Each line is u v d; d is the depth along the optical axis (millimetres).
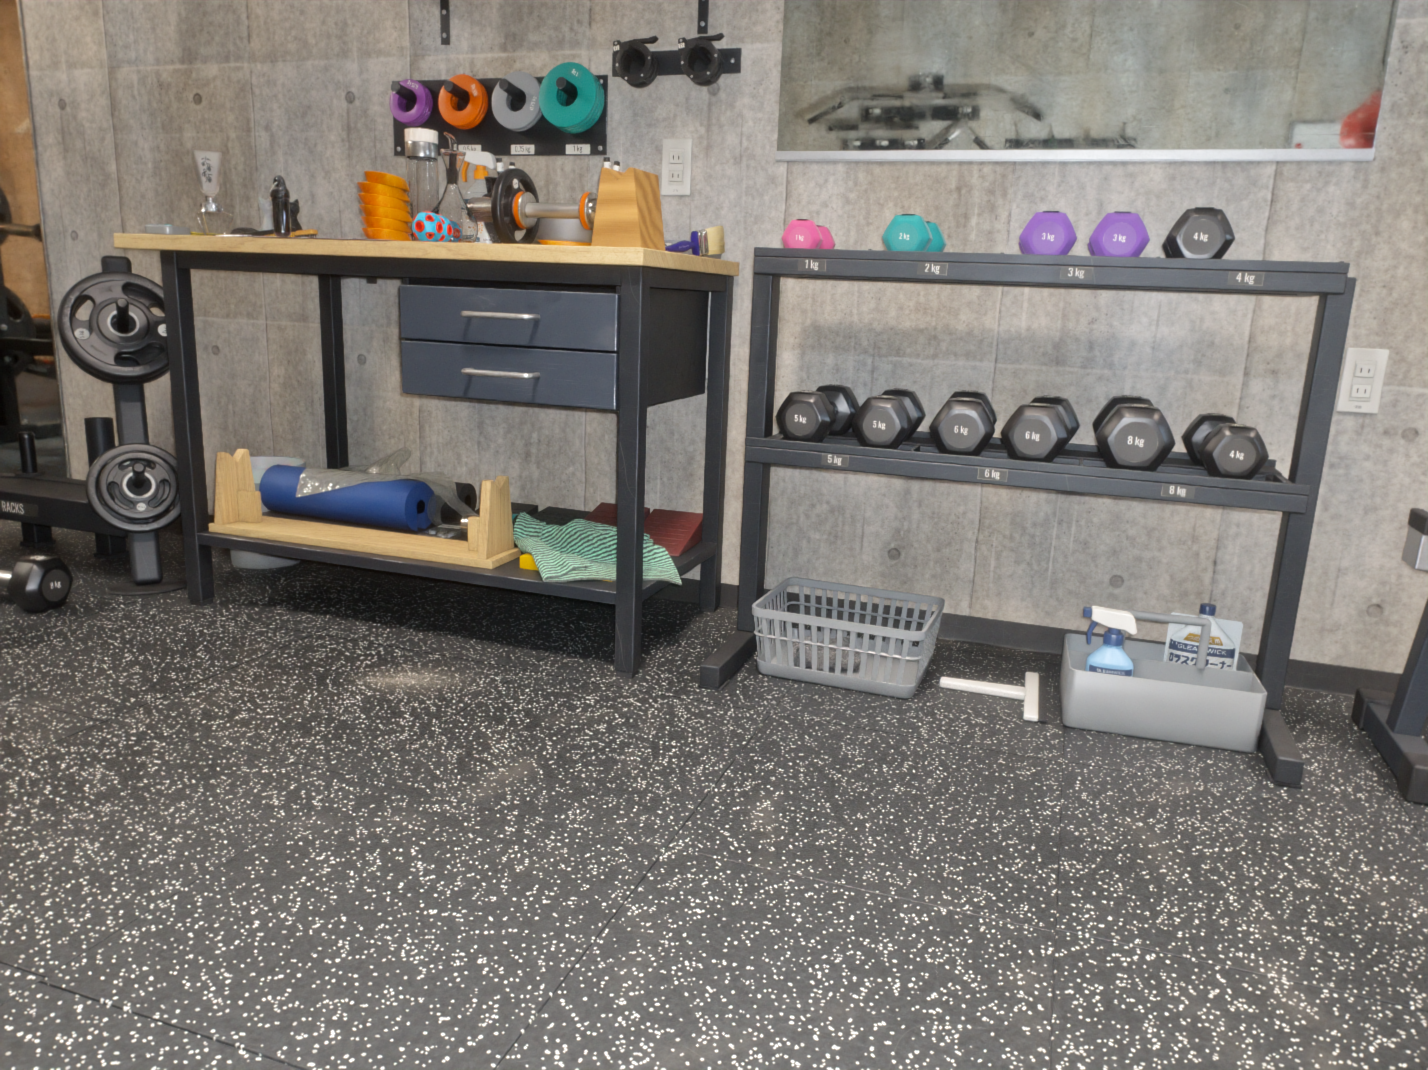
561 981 1097
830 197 2175
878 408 1836
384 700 1816
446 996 1065
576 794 1506
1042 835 1445
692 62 2173
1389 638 2000
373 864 1302
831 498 2309
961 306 2134
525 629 2229
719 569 2398
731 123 2212
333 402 2629
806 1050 1010
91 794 1446
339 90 2505
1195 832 1472
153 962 1098
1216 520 2058
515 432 2538
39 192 2871
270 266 2046
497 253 1851
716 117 2219
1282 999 1117
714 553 2355
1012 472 1753
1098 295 2044
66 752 1569
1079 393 2093
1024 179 2045
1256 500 1638
